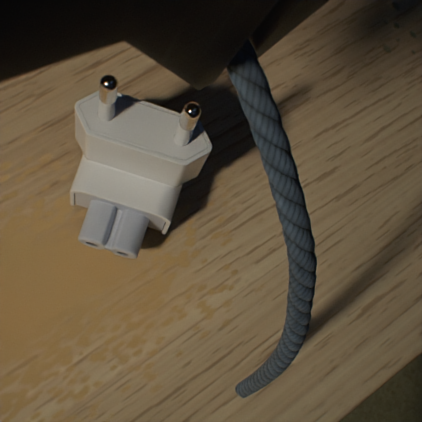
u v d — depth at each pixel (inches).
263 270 8.31
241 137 8.70
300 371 8.08
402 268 8.64
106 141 6.78
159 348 7.85
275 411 7.91
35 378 7.50
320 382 8.09
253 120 3.45
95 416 7.55
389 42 9.45
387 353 8.32
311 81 9.08
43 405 7.48
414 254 8.72
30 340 7.59
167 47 2.24
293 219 3.74
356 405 8.12
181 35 2.19
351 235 8.63
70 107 8.39
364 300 8.44
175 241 8.20
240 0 2.18
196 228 8.29
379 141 9.03
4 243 7.81
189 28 2.16
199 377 7.85
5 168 8.02
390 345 8.36
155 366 7.80
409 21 9.60
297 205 3.71
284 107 8.91
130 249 7.48
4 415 7.38
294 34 9.21
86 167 7.44
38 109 8.31
